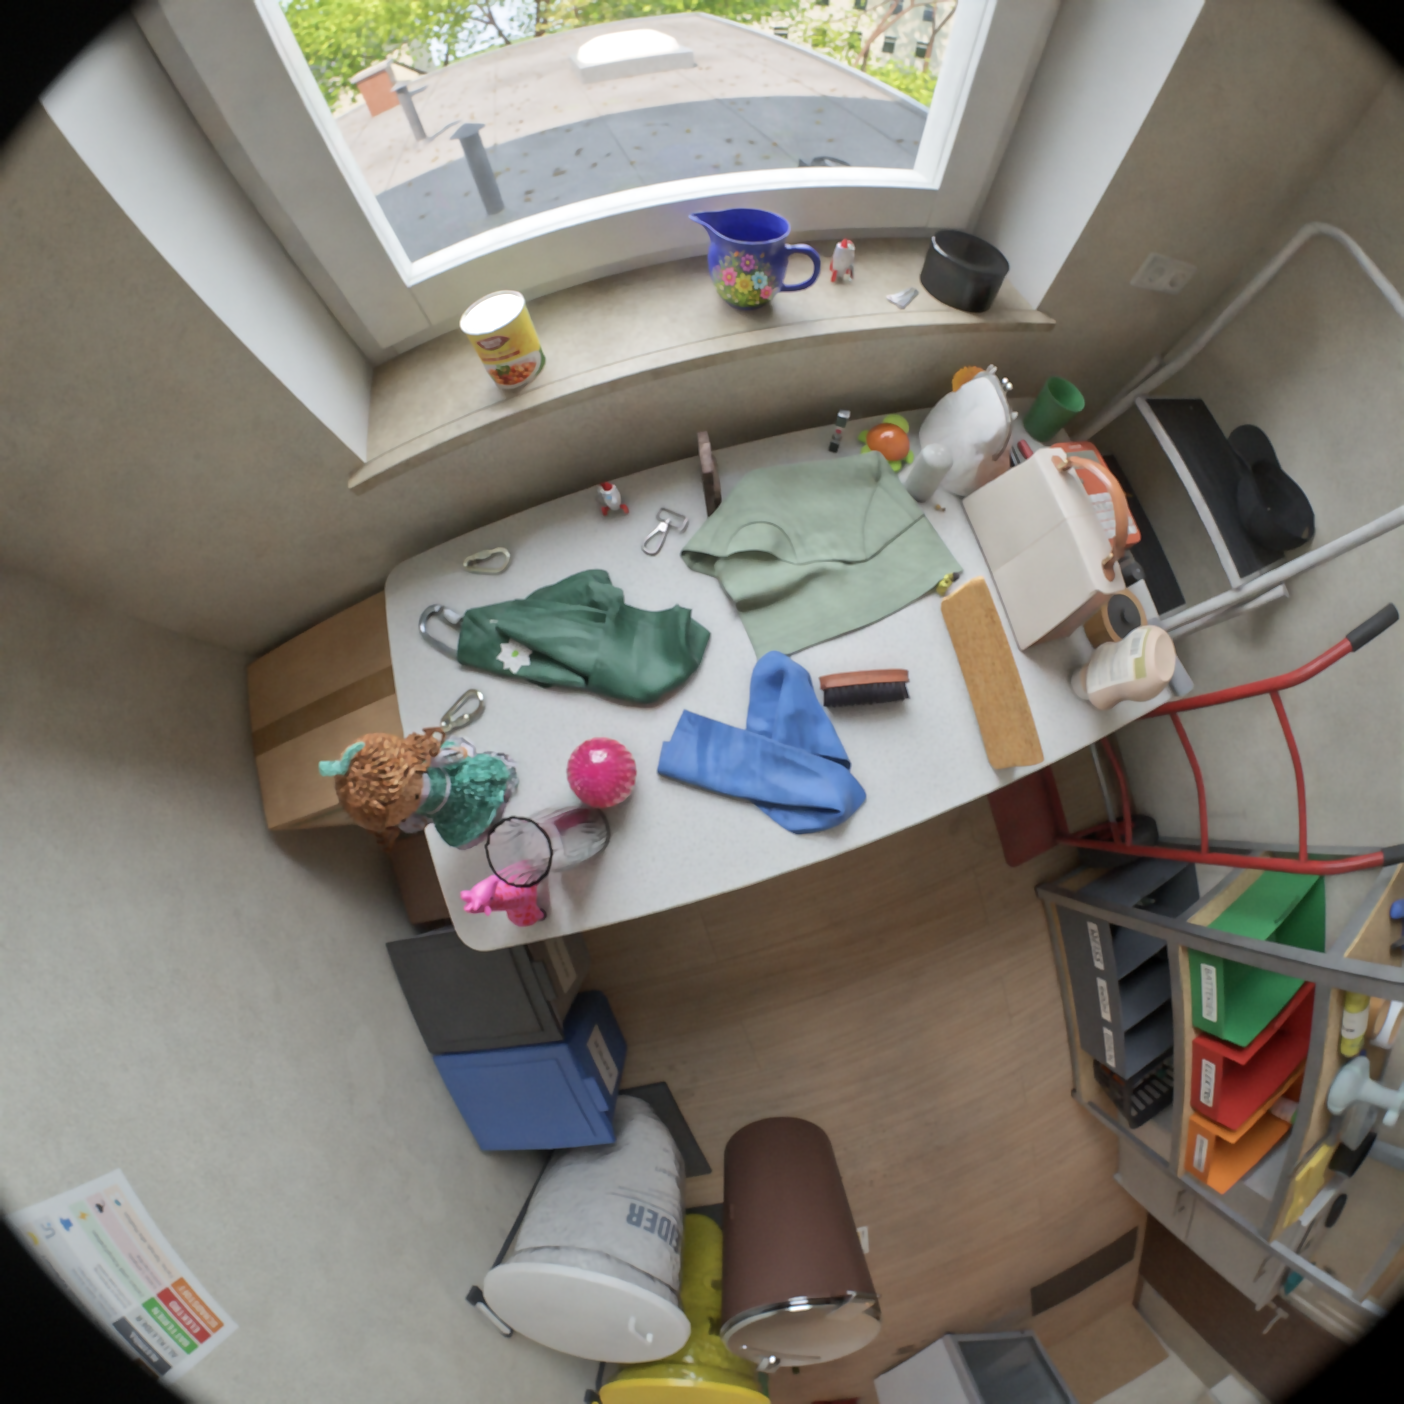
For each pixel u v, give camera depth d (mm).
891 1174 1112
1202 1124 557
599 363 540
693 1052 1212
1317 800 614
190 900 465
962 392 620
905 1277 983
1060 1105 1142
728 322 554
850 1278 534
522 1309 409
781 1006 1242
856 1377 782
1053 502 527
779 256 471
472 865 607
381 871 1033
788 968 1264
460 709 646
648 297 565
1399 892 329
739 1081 1194
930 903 1297
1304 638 613
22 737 212
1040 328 591
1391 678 407
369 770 350
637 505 702
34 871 186
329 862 861
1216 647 872
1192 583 899
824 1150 1031
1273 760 742
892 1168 1118
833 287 572
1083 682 631
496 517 762
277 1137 377
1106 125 256
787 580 655
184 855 486
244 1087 382
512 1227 668
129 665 449
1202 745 974
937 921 1287
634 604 674
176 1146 194
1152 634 497
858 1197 1093
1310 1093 285
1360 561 437
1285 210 244
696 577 682
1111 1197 1011
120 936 300
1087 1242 952
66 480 210
